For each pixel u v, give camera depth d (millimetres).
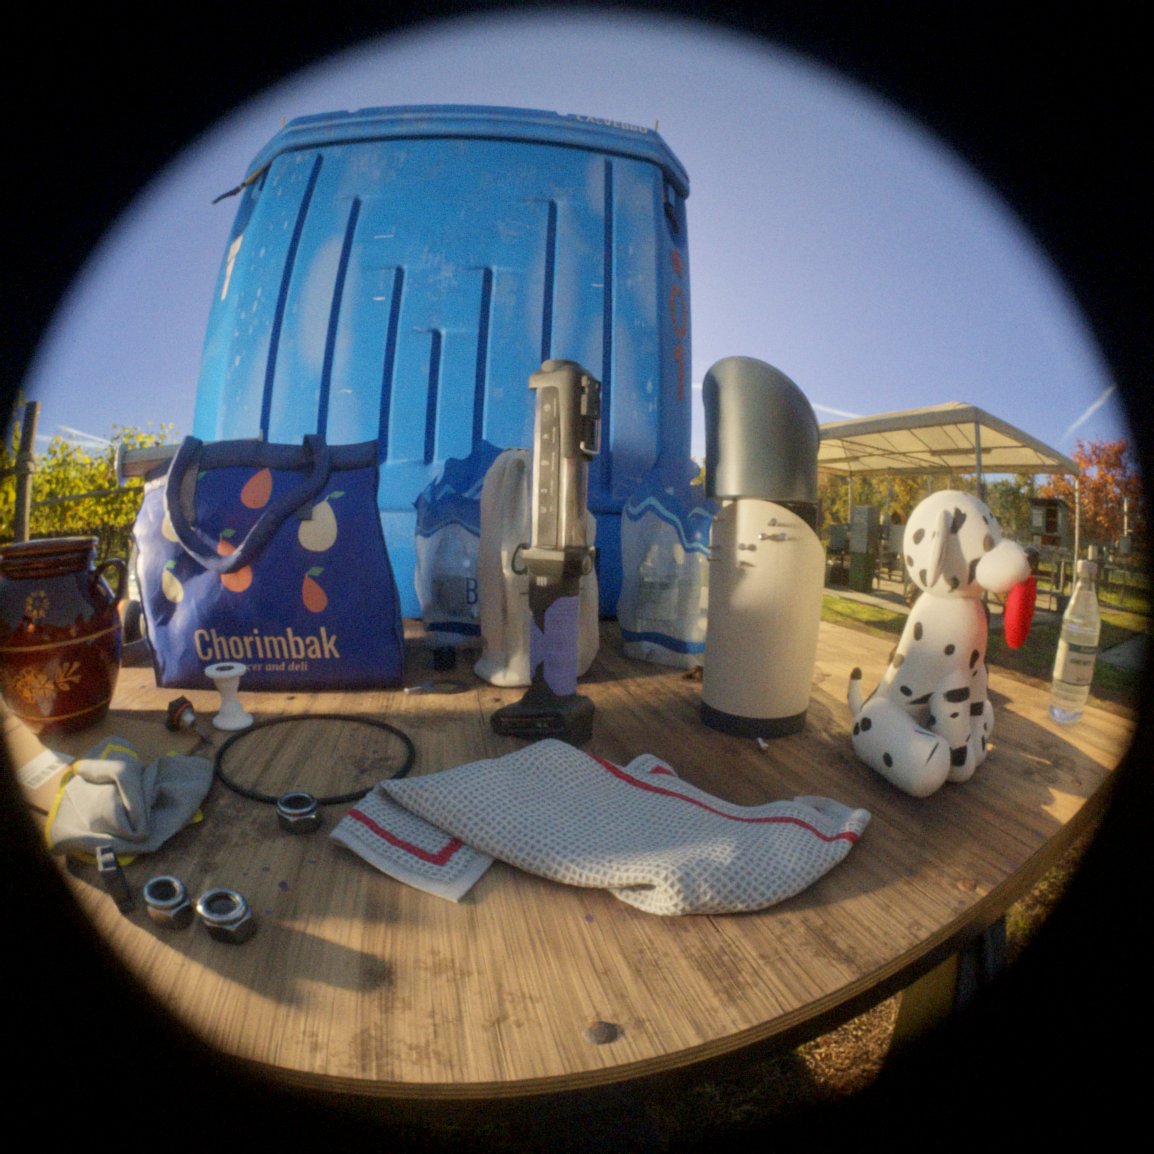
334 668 589
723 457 463
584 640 695
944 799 325
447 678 678
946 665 352
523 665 655
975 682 368
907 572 5914
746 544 481
